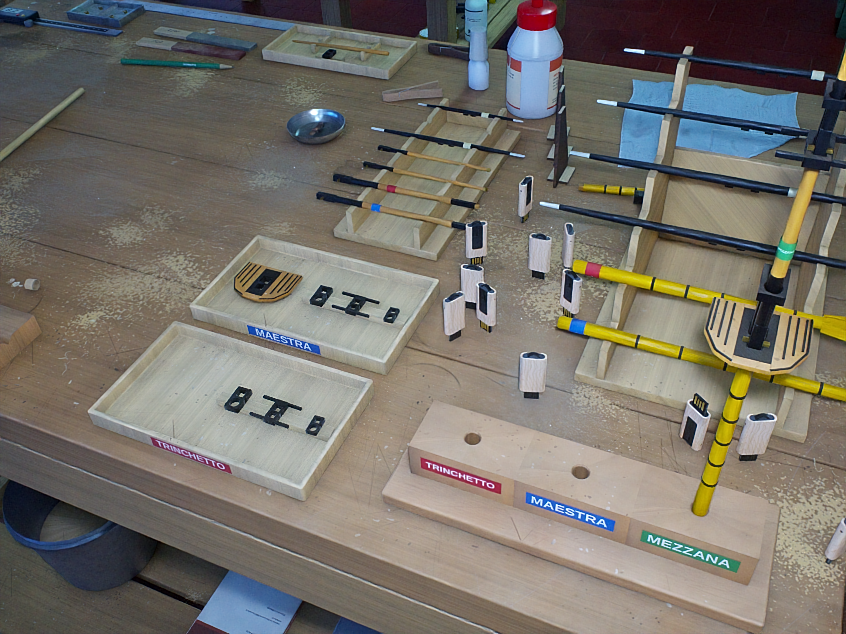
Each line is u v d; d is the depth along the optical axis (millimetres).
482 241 736
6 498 1135
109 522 1093
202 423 622
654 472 523
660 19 3210
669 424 605
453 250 773
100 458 618
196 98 1030
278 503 569
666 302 692
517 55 905
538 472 528
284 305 720
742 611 483
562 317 628
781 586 506
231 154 924
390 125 956
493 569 524
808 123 915
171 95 1039
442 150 892
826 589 503
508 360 662
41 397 656
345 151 917
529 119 951
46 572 1230
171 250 794
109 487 651
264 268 749
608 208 812
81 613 1178
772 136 895
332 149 921
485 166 864
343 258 747
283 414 616
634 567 507
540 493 522
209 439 610
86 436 623
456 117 928
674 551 502
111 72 1097
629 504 506
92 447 615
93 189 882
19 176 910
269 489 579
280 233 807
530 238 708
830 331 571
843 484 559
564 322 626
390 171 826
